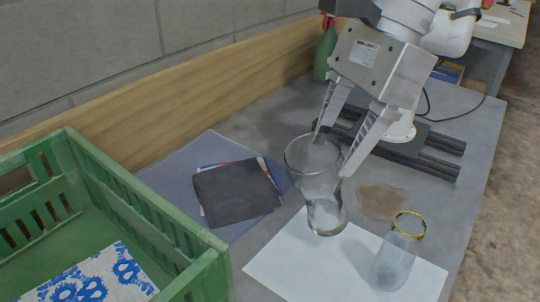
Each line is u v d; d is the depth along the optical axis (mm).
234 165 739
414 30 358
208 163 776
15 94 535
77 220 603
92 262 527
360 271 550
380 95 357
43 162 550
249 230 620
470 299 1325
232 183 698
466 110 1030
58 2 536
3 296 464
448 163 743
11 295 466
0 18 472
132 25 678
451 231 622
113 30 647
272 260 566
